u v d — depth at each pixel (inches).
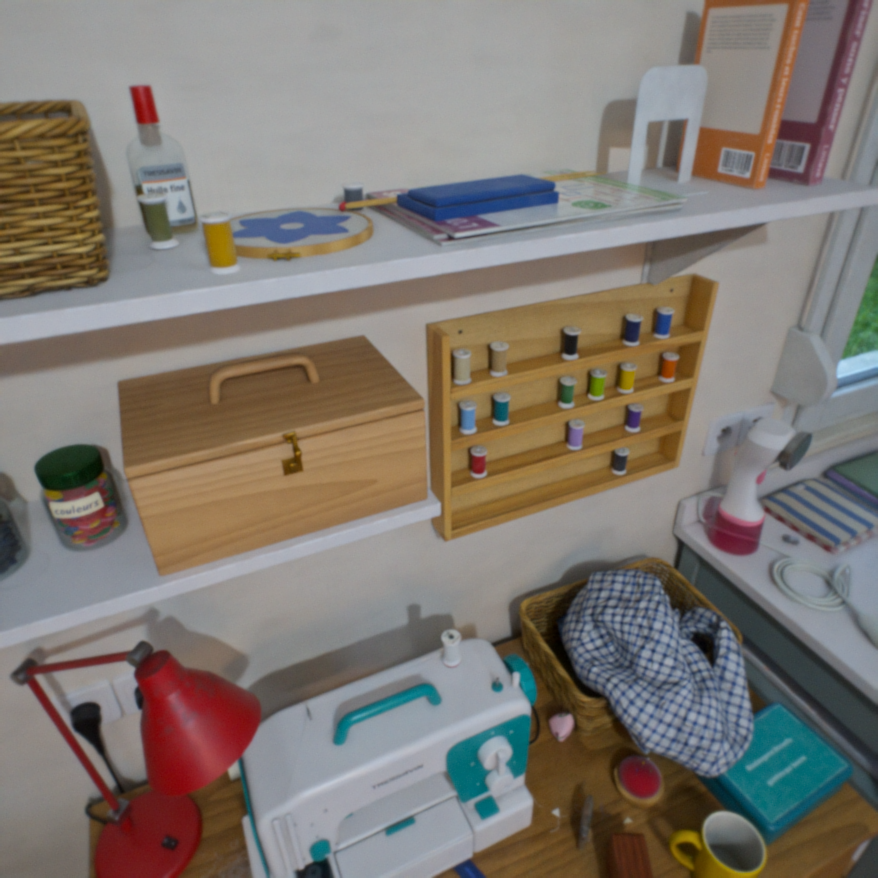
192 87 25.12
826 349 46.54
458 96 29.58
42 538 27.82
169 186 23.83
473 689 33.02
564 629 44.33
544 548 48.17
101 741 37.75
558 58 30.70
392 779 30.78
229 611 38.40
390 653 46.50
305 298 31.12
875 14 37.35
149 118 22.73
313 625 41.89
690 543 52.36
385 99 28.32
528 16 29.19
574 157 33.59
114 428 30.24
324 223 24.69
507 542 46.06
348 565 40.66
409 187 30.66
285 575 38.89
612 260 37.87
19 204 17.47
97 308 18.47
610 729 43.28
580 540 49.57
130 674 37.23
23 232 17.86
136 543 27.44
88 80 23.68
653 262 38.67
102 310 18.55
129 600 24.98
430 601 45.61
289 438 24.84
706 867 33.79
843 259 46.70
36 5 22.12
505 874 35.90
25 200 17.58
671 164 36.37
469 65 29.13
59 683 35.77
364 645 44.90
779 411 52.51
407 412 26.89
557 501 42.90
